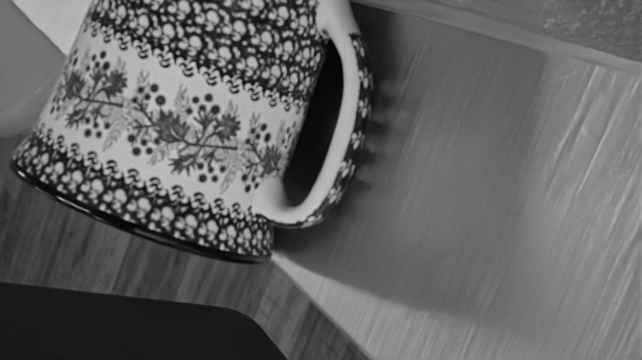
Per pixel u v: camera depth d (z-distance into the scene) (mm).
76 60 409
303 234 438
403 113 406
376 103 418
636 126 331
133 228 390
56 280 2650
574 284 340
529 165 359
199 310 124
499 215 366
